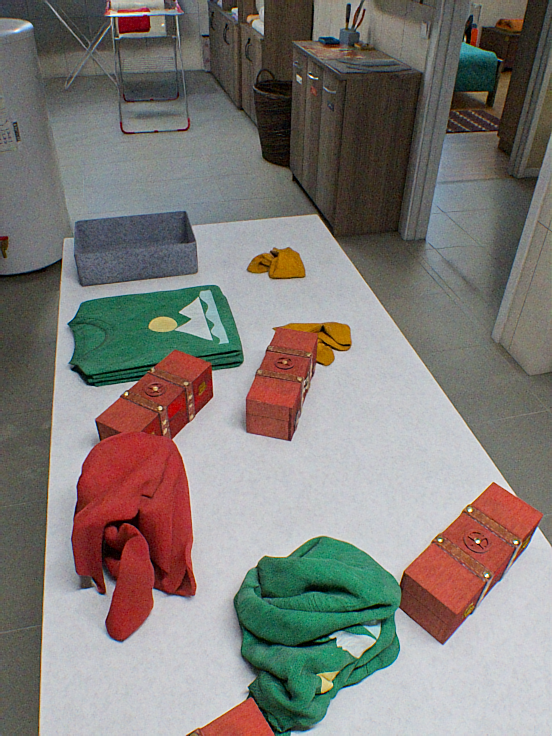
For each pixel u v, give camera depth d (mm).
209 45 6466
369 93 2960
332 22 4034
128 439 839
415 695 720
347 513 938
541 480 2034
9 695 1444
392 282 3060
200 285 1470
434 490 977
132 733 680
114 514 732
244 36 4928
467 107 5762
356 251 3317
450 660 755
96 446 833
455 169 4380
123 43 6403
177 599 817
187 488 833
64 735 675
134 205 3753
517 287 2472
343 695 720
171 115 5318
